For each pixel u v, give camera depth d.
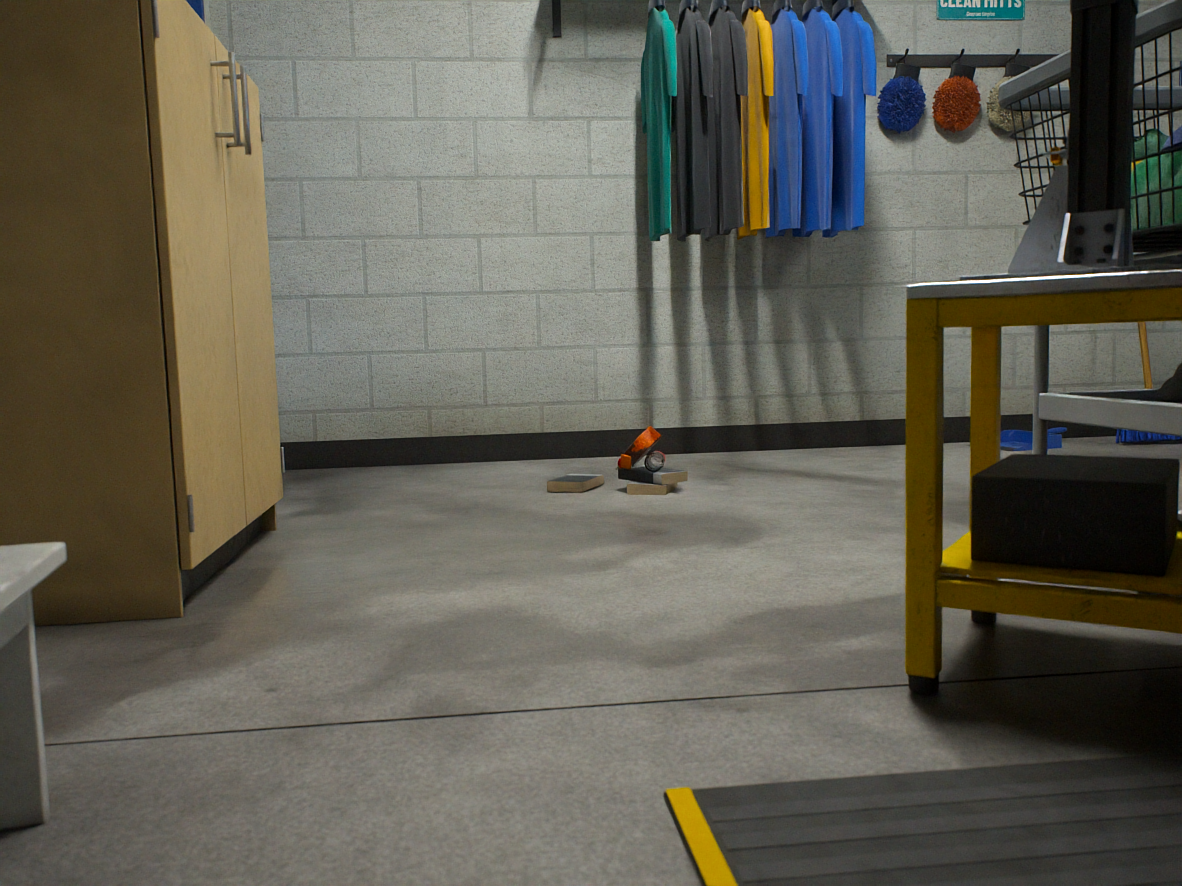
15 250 1.565
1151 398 1.761
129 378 1.602
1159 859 0.803
